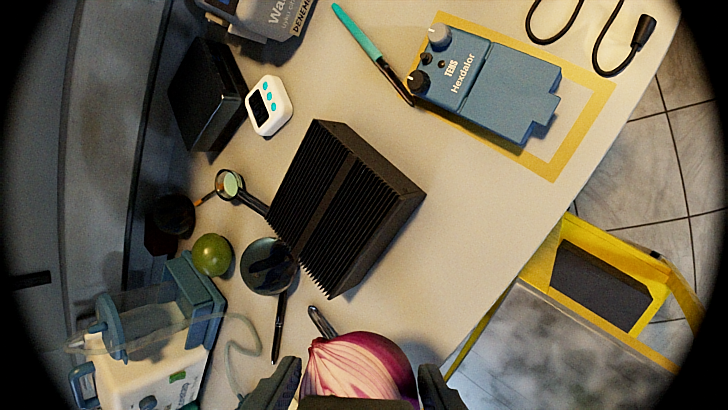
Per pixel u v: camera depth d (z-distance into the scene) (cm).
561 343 29.9
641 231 88.0
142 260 70.6
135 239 66.2
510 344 32.8
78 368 44.5
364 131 35.4
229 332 55.7
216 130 46.3
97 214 51.5
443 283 31.5
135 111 47.7
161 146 59.6
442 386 15.4
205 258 47.6
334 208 32.0
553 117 24.8
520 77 23.7
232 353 55.9
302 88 40.2
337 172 30.8
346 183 30.2
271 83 40.6
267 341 49.2
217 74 42.7
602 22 22.0
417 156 32.0
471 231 29.5
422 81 26.8
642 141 86.1
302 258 34.9
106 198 51.4
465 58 26.0
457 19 28.5
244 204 49.3
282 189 35.5
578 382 29.0
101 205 51.3
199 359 56.4
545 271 37.5
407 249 33.6
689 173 79.1
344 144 30.8
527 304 31.6
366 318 37.5
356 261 30.4
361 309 37.8
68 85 39.3
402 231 33.7
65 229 48.2
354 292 38.2
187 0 48.4
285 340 46.6
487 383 34.5
